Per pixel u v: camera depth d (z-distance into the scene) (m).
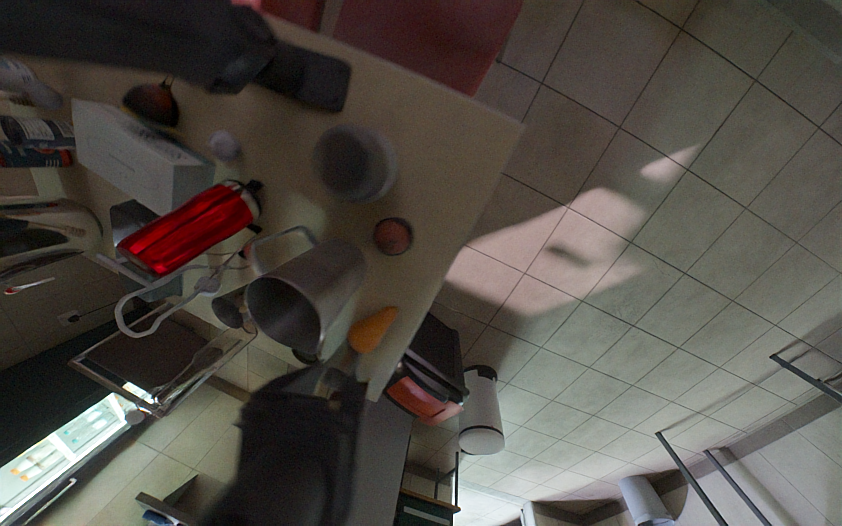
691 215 0.942
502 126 0.300
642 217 0.980
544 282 1.176
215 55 0.169
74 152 0.410
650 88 0.791
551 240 1.086
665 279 1.075
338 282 0.312
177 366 0.687
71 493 1.113
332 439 0.138
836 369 1.127
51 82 0.355
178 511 1.120
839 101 0.693
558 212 1.031
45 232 0.380
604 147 0.898
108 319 1.502
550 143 0.925
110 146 0.314
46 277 1.109
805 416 1.222
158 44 0.130
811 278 0.956
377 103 0.309
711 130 0.807
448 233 0.371
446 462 2.036
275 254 0.435
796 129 0.752
